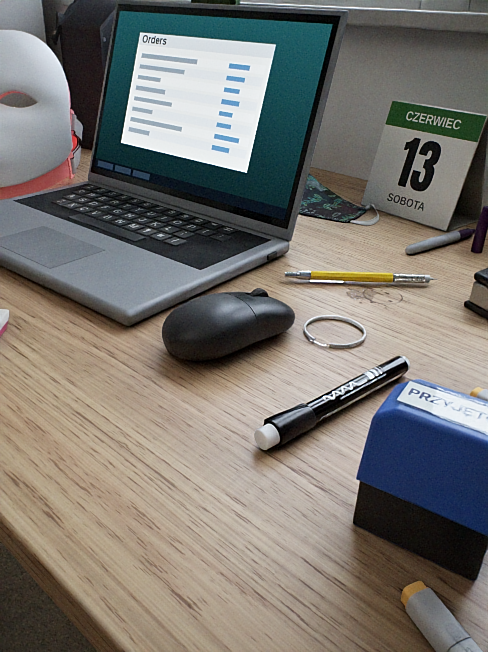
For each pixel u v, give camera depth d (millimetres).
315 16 575
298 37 587
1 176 728
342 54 868
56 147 757
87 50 931
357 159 910
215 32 645
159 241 594
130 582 264
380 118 861
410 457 260
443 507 261
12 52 744
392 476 270
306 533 293
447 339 473
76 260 543
